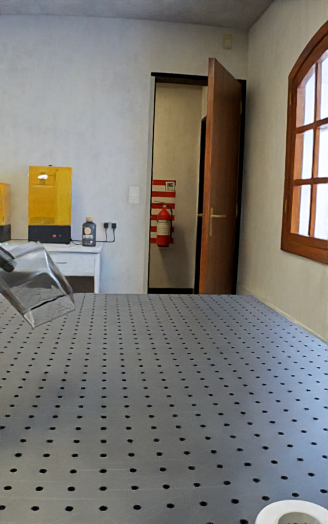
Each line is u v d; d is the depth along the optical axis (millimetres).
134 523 296
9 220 3167
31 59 3016
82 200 3215
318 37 1999
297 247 2296
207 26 3139
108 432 427
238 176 3330
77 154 3162
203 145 4970
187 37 3134
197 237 5115
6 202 3145
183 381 564
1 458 366
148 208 3278
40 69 3036
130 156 3213
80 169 3181
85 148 3163
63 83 3073
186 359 647
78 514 302
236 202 3376
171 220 5024
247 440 420
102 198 3232
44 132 3108
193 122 4996
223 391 537
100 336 740
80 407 483
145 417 463
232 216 3292
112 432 427
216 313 929
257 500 326
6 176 3118
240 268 3399
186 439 420
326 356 673
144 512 309
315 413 479
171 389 538
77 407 477
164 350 683
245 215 3292
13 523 285
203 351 685
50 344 685
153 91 3157
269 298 2759
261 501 325
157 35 3105
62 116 3108
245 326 836
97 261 2841
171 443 411
